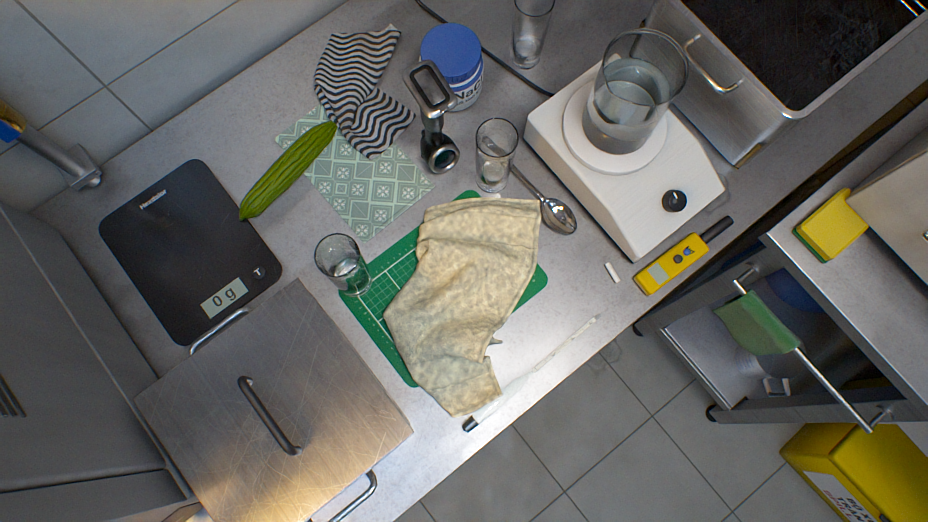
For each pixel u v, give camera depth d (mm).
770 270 1018
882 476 1443
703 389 1741
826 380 1010
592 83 881
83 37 759
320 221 925
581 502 1672
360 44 980
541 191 938
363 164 943
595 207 885
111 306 894
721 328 1579
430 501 1670
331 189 934
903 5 834
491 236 913
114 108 880
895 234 868
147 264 890
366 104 961
